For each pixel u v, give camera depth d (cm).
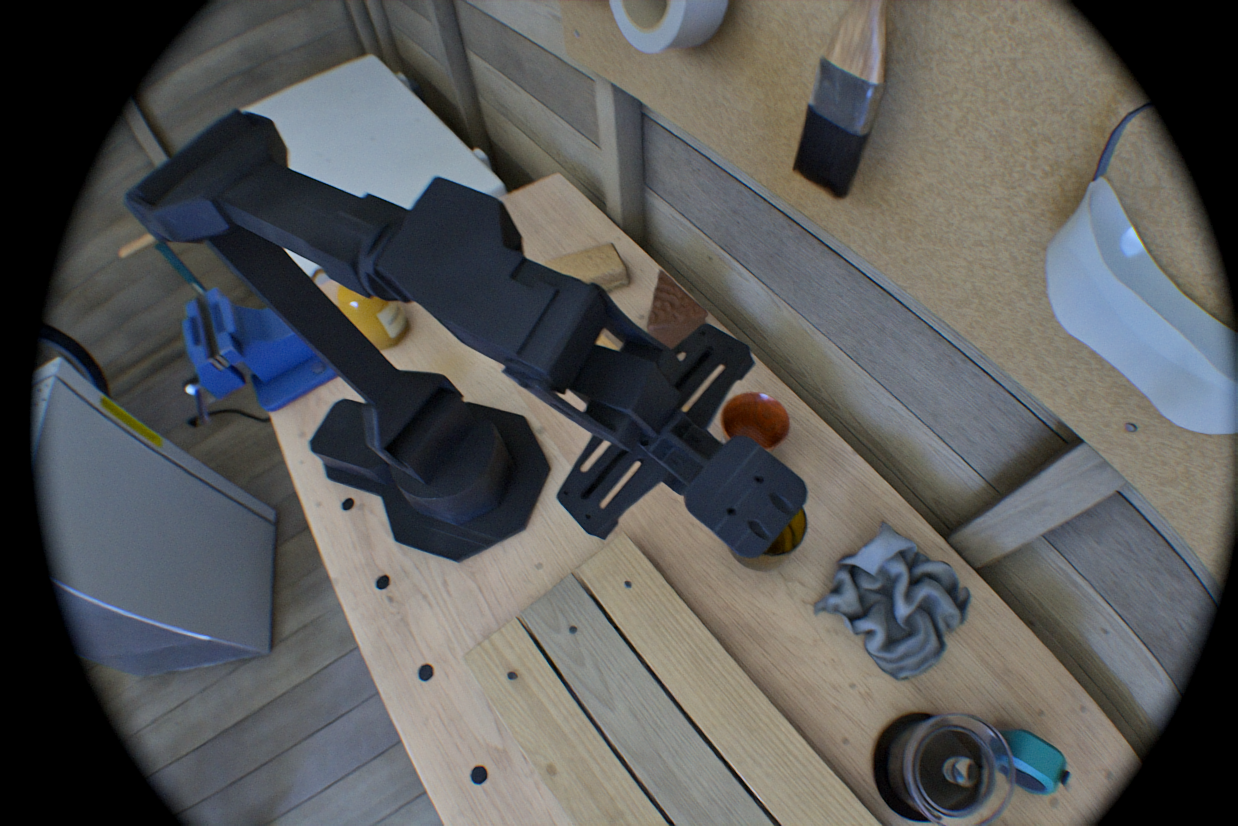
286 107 128.6
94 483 92.2
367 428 50.6
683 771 46.2
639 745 47.4
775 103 45.2
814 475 64.7
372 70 135.6
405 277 24.0
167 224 28.4
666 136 72.5
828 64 33.8
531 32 86.6
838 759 49.2
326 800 120.3
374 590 59.2
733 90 48.4
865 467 65.0
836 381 70.6
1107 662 52.3
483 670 51.1
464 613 57.7
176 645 115.7
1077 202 29.0
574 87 85.6
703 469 25.2
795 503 24.4
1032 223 32.3
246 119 31.8
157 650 115.6
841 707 51.6
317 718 130.6
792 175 48.5
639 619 53.2
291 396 72.0
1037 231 32.3
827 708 51.6
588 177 100.2
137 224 157.3
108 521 94.0
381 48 163.6
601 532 32.6
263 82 153.9
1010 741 44.5
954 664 53.0
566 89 88.1
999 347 39.6
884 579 56.0
